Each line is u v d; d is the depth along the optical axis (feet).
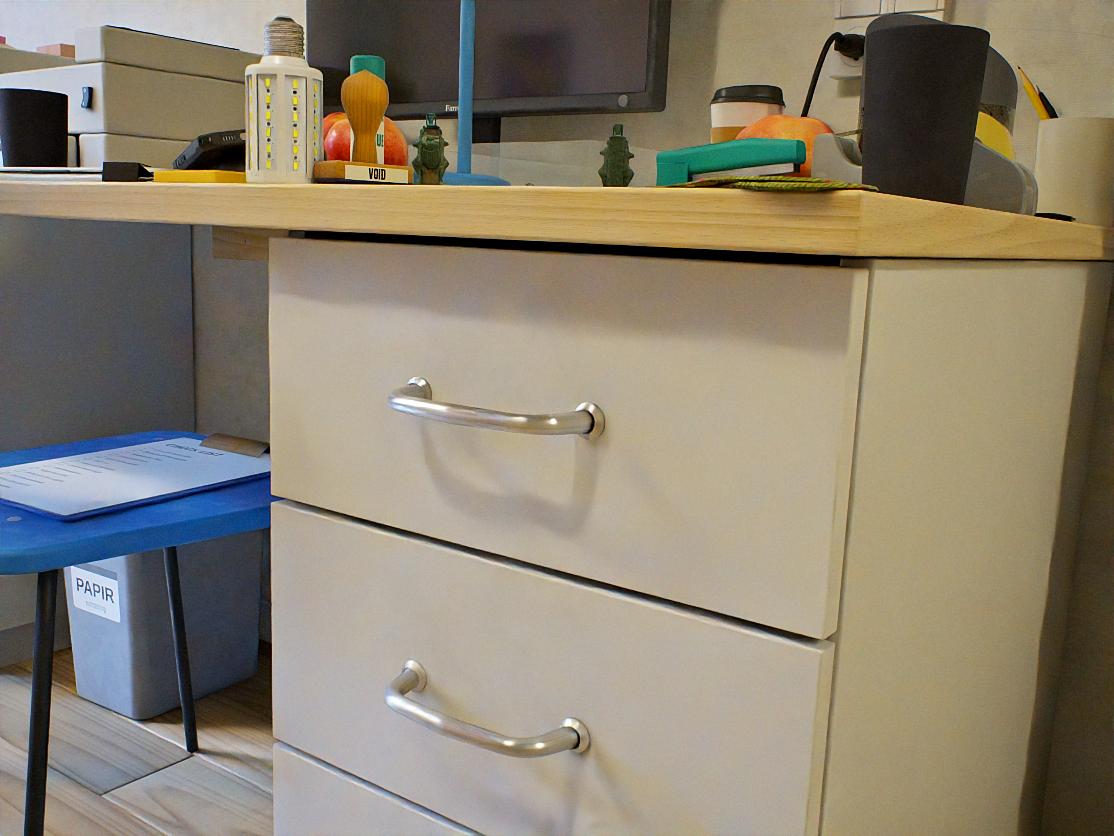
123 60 4.136
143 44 4.189
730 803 1.870
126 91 4.162
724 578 1.823
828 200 1.531
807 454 1.706
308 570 2.462
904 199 1.645
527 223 1.849
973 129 2.156
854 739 1.907
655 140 4.286
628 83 3.794
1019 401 2.563
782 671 1.779
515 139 4.692
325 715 2.490
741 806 1.858
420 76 4.333
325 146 3.231
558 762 2.090
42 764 2.965
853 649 1.836
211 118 4.466
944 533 2.194
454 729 2.038
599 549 1.970
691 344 1.805
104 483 3.496
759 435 1.752
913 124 2.118
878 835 2.110
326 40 4.606
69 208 2.676
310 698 2.514
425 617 2.257
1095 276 3.107
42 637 2.965
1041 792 3.573
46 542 2.898
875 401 1.755
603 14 3.817
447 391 2.143
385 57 4.427
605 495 1.947
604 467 1.941
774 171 2.736
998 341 2.331
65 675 5.560
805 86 3.898
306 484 2.430
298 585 2.490
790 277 1.687
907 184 2.146
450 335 2.120
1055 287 2.707
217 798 4.441
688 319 1.803
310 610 2.475
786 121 2.819
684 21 4.149
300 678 2.527
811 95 3.497
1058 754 3.662
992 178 2.386
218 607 5.334
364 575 2.353
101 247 5.664
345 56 4.555
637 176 4.355
